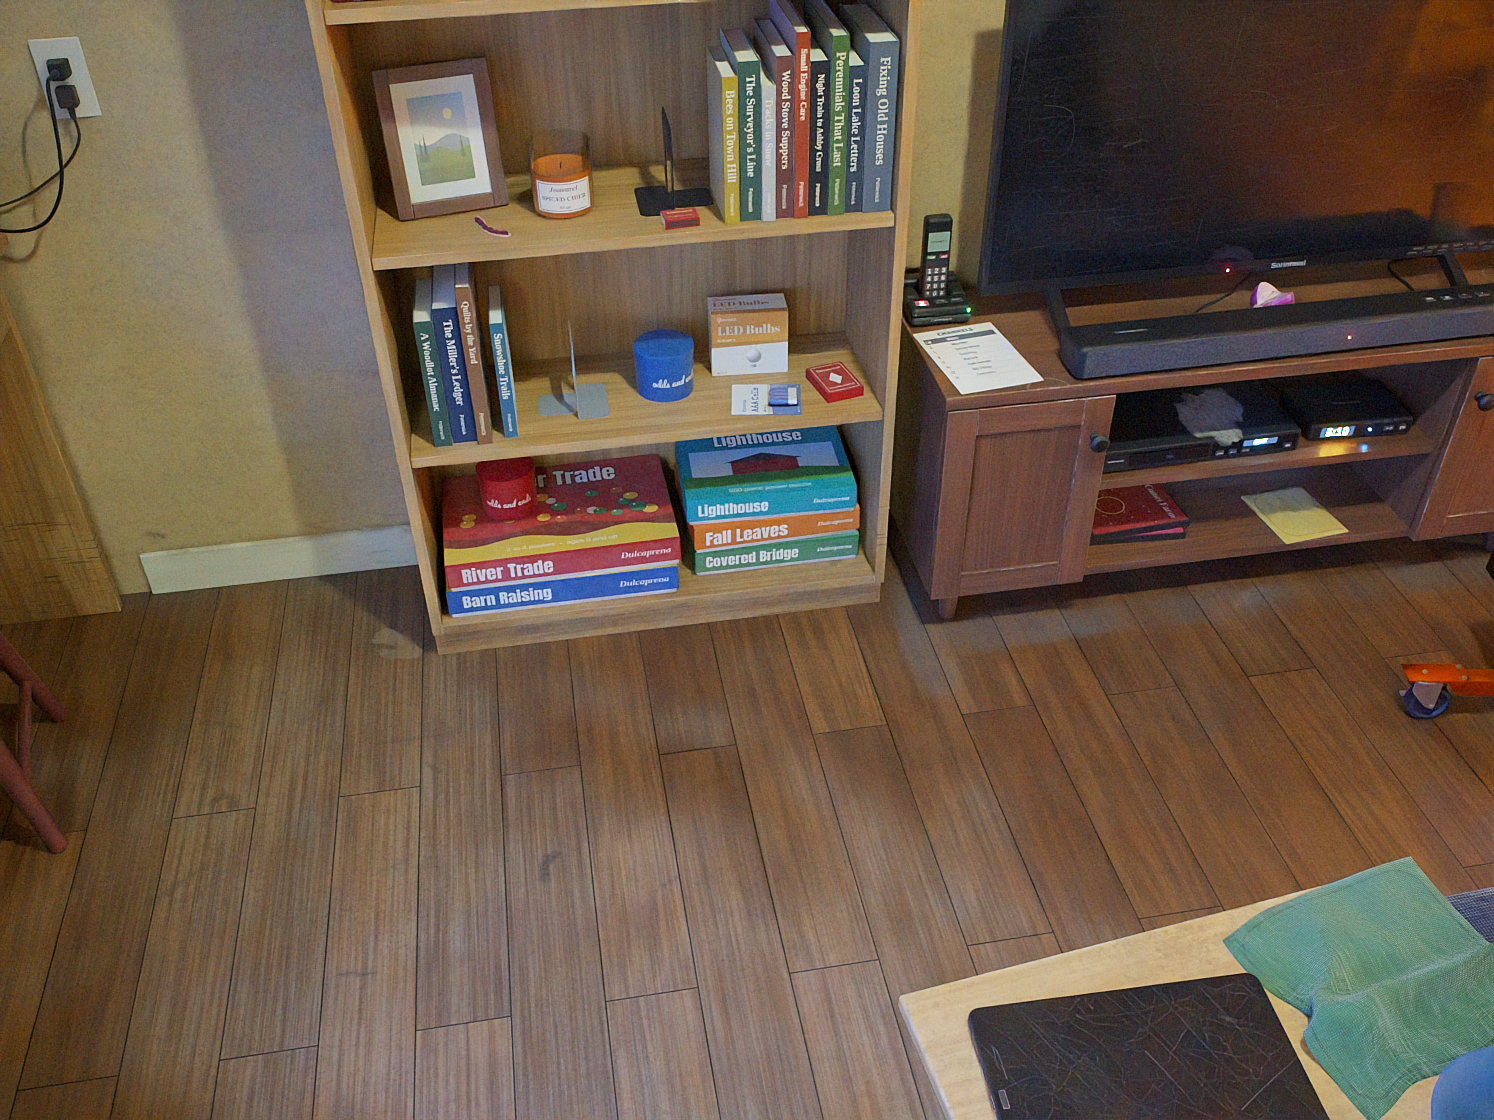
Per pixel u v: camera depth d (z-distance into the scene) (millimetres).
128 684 2346
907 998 1107
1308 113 2142
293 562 2548
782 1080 1746
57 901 1982
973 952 1896
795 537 2422
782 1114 1709
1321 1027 1059
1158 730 2231
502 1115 1712
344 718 2274
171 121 2039
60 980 1875
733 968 1880
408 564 2596
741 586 2411
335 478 2466
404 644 2420
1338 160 2202
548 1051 1782
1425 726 2230
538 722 2262
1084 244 2218
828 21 1915
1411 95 2153
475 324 2049
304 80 2036
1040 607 2480
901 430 2420
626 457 2522
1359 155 2203
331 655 2399
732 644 2410
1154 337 2123
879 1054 1773
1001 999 1105
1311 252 2302
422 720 2269
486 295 2284
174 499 2436
